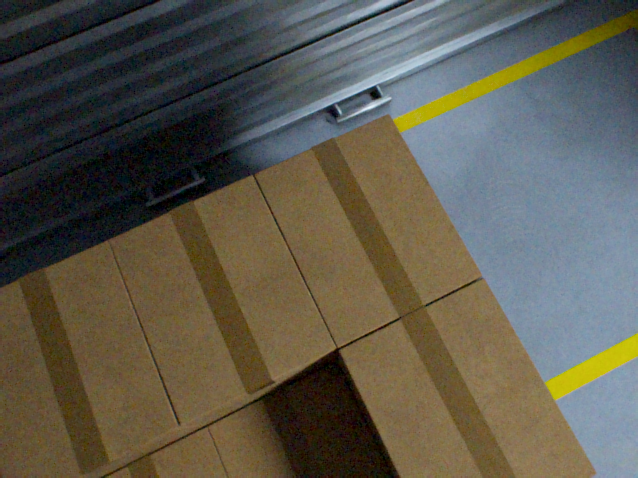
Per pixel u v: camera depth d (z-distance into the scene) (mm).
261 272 1000
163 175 1596
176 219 1030
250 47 1313
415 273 995
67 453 917
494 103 1691
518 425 920
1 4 931
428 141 1658
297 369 977
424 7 1464
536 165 1631
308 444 1105
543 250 1558
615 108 1681
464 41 1709
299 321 974
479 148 1649
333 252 1009
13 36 996
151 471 1094
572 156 1638
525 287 1529
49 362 959
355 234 1018
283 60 1397
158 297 990
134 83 1233
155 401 939
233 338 967
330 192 1042
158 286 995
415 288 988
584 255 1552
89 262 1010
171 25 1135
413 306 978
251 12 1202
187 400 939
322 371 1145
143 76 1227
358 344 961
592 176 1619
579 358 1473
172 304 986
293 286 992
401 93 1705
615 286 1526
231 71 1350
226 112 1478
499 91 1703
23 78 1079
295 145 1661
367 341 962
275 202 1038
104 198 1579
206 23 1172
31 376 954
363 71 1610
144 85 1253
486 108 1687
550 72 1719
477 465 903
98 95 1215
